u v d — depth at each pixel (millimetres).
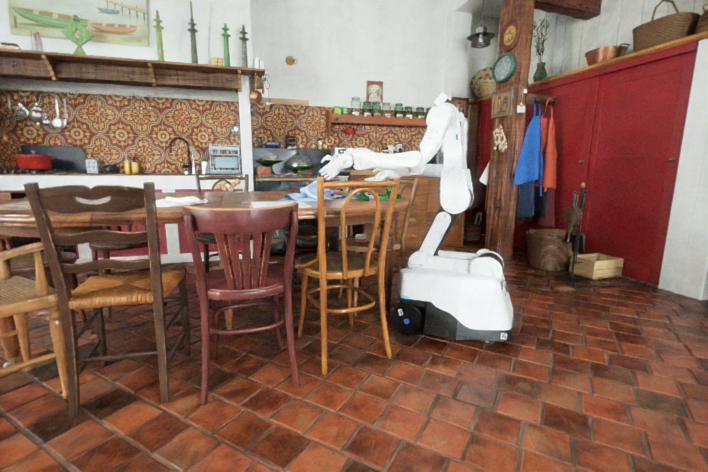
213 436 1300
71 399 1387
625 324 2258
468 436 1301
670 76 2846
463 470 1153
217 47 3469
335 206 1713
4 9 3007
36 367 1733
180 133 4000
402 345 1977
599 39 3749
